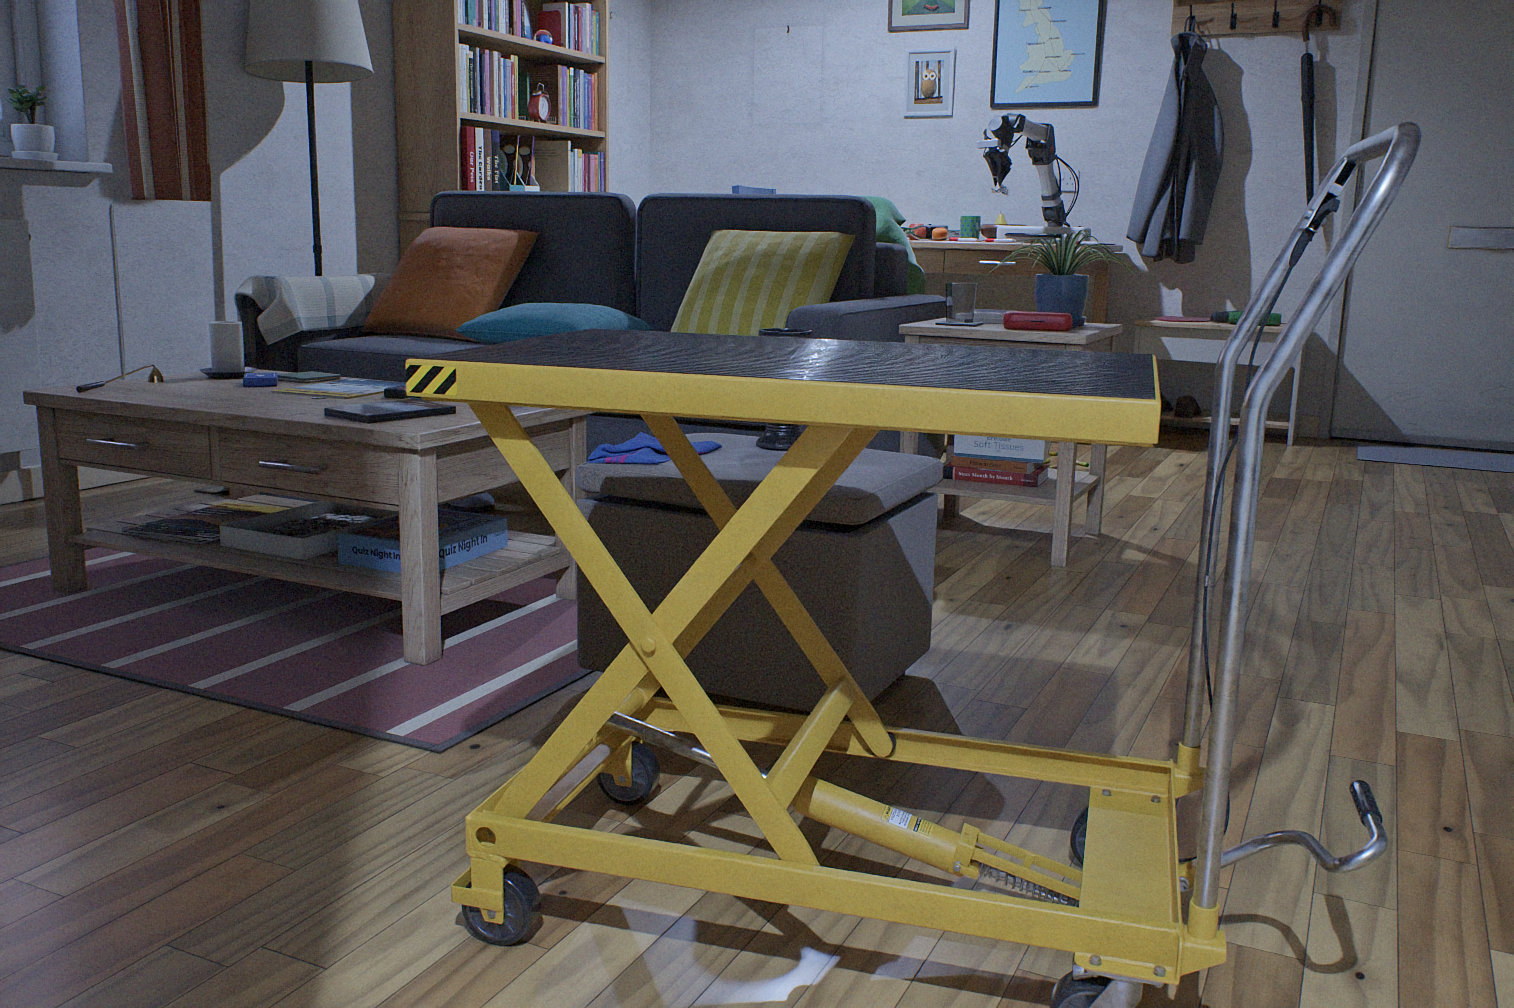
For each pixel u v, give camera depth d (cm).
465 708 208.3
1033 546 328.1
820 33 582.1
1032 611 271.2
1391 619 271.4
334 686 216.8
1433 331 497.3
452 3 447.7
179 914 145.7
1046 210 527.0
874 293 359.1
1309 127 498.6
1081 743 201.0
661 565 207.0
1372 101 493.0
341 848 161.9
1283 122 507.4
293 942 140.6
